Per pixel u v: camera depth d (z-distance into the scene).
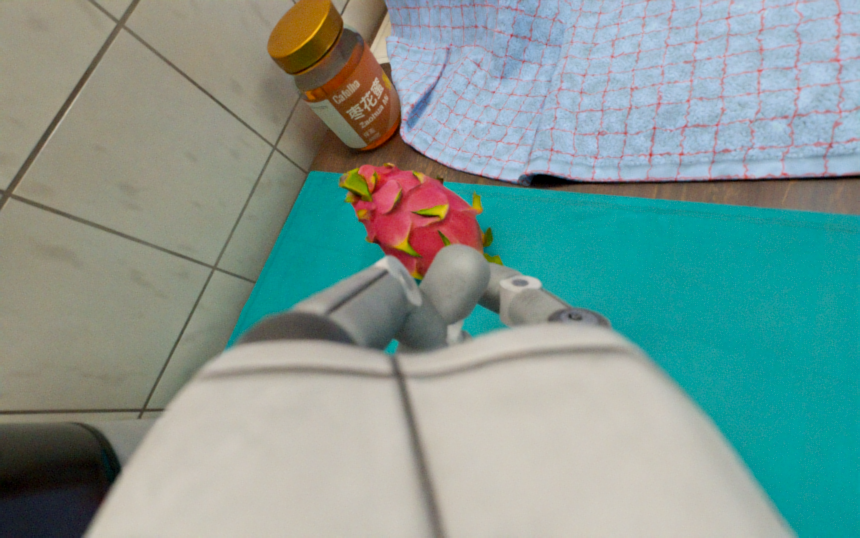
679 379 0.199
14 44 0.220
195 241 0.335
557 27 0.299
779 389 0.179
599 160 0.258
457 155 0.326
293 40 0.284
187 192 0.320
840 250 0.188
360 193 0.223
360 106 0.330
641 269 0.227
